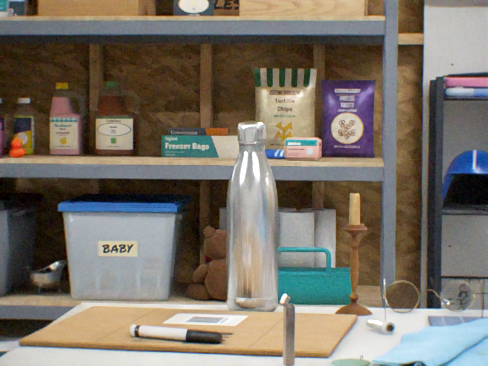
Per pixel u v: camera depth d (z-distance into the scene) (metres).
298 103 4.885
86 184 5.189
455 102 4.958
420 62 5.064
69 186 5.194
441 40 4.953
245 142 2.190
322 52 5.003
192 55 5.134
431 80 4.920
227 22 4.437
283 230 4.696
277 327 2.003
